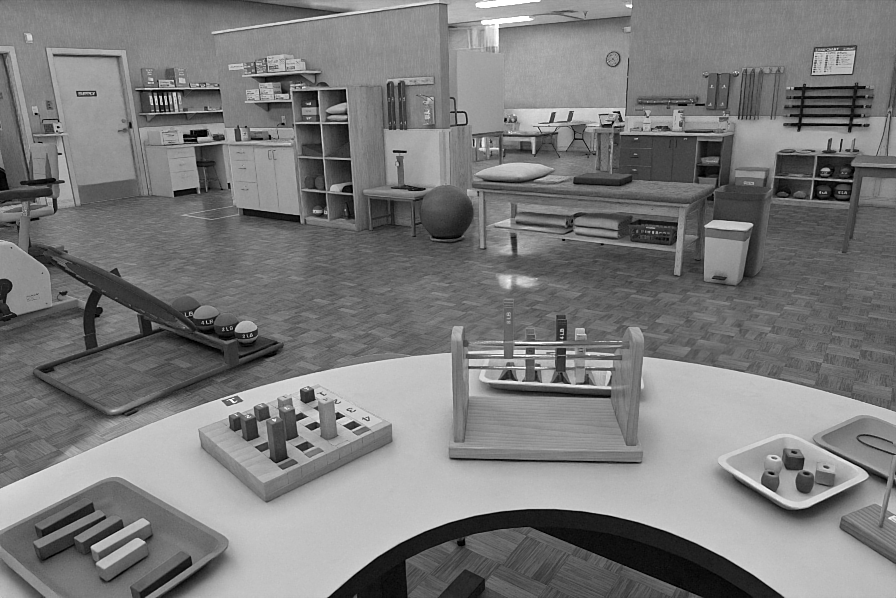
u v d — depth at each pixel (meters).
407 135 6.524
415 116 6.412
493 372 1.361
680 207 4.567
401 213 6.844
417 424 1.171
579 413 1.143
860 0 6.924
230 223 7.245
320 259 5.480
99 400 2.941
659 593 1.720
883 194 7.256
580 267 5.017
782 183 7.833
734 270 4.408
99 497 0.951
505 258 5.354
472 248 5.739
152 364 3.340
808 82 7.420
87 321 3.440
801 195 7.437
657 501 0.931
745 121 7.921
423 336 3.644
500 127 8.045
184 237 6.545
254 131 7.687
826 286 4.376
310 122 6.606
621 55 14.249
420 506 0.934
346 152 6.477
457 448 1.043
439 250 5.695
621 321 3.802
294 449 1.029
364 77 6.674
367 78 6.654
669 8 8.111
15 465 2.413
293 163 6.899
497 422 1.119
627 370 1.020
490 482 0.989
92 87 8.890
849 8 7.002
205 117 10.301
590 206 4.992
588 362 1.368
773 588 0.760
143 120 9.470
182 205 8.653
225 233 6.691
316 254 5.663
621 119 14.211
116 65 9.111
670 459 1.037
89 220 7.699
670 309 3.991
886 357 3.190
